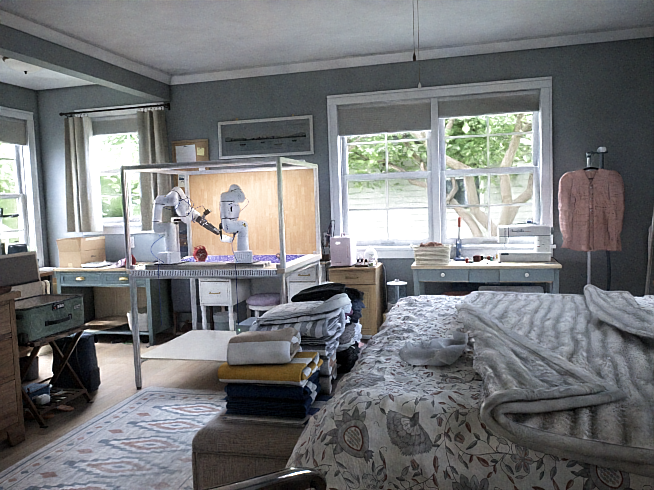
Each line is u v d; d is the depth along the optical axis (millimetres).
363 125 5108
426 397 1631
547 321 2469
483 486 1470
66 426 3368
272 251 4650
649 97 4481
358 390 1723
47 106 5951
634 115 4519
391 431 1570
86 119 5688
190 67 5225
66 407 3650
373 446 1558
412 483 1518
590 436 1430
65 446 3070
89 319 5875
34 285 3739
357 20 4034
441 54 4853
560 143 4678
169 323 5549
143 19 3848
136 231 5772
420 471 1503
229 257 4526
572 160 4664
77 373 3898
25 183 5886
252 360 2112
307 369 2158
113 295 5882
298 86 5223
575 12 4031
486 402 1504
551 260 4577
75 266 5476
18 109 5732
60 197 5999
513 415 1510
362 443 1556
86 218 5813
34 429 3339
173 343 4383
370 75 5042
